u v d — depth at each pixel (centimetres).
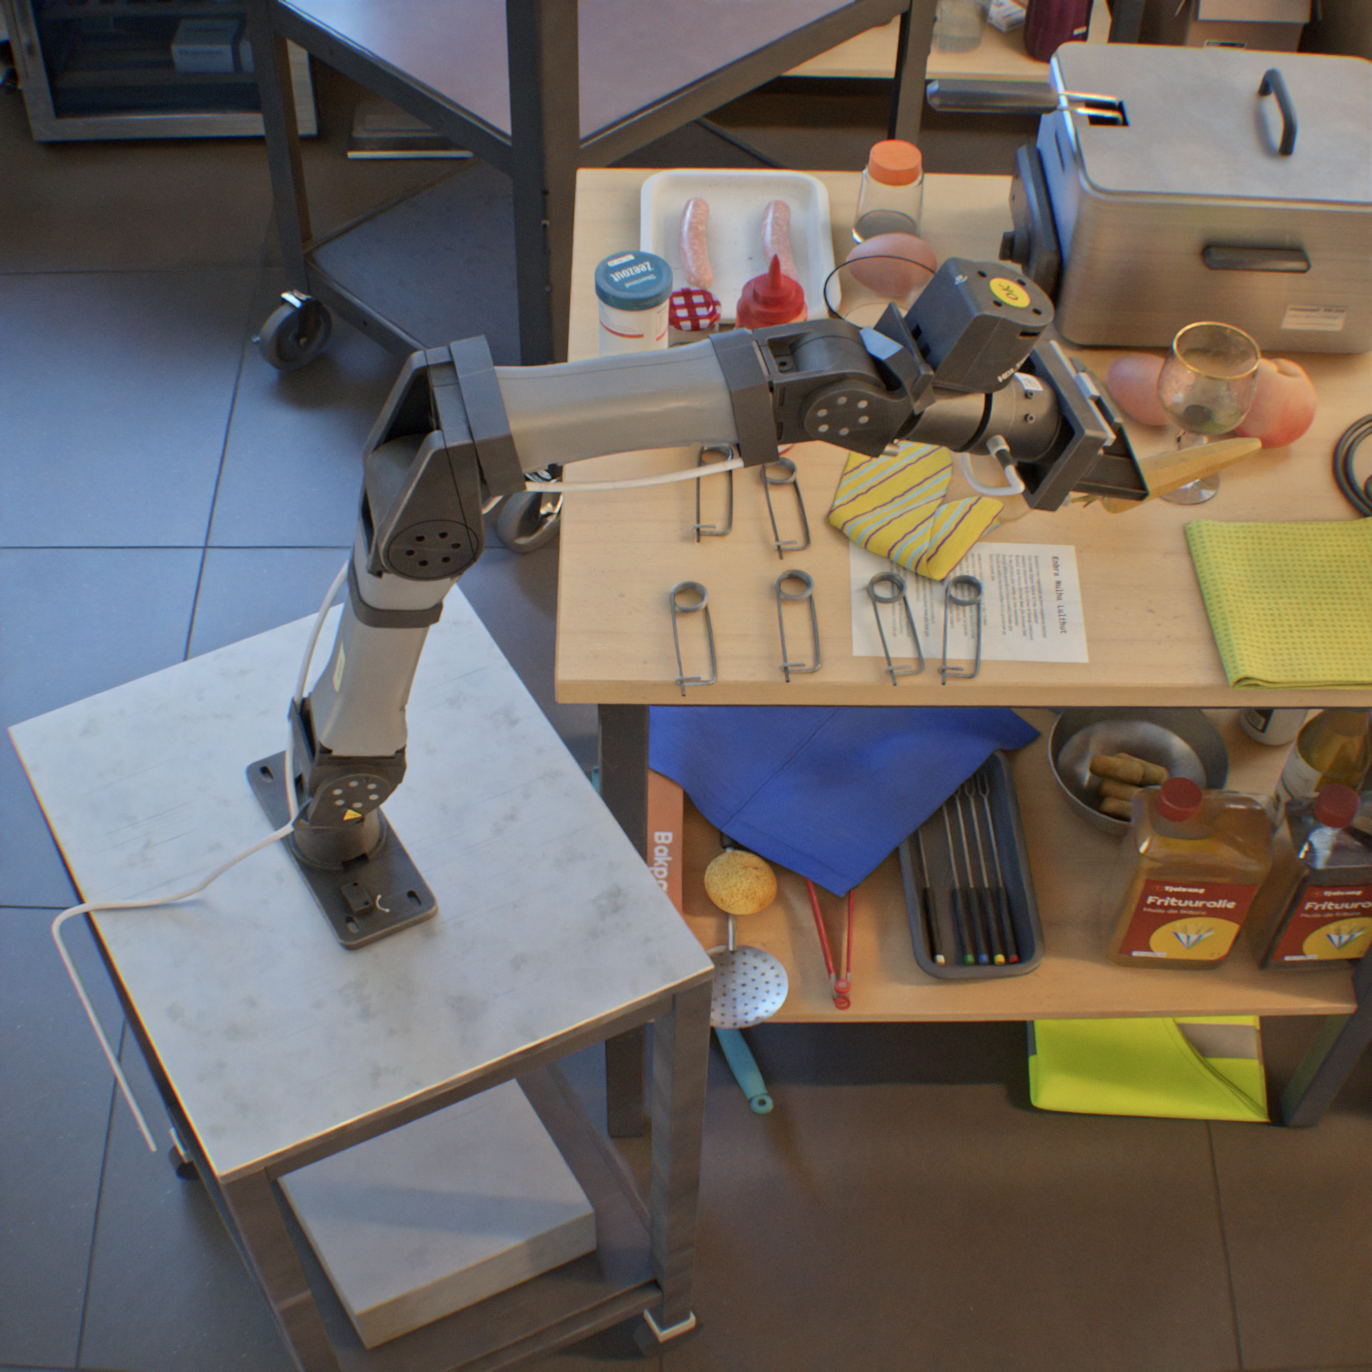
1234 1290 223.0
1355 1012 213.3
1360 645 164.8
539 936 153.1
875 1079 239.5
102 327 317.5
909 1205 229.5
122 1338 216.8
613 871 156.8
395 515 125.1
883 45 341.7
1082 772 229.6
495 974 151.0
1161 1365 217.4
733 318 185.4
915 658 163.7
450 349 126.1
